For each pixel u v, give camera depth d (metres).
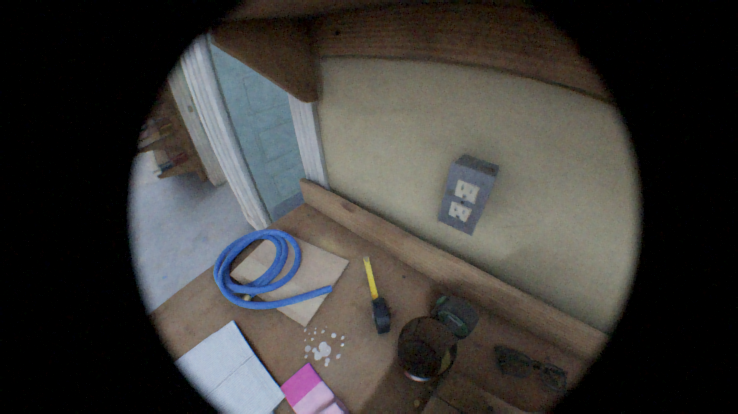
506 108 0.229
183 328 0.321
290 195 1.717
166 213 1.836
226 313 0.359
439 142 0.313
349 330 0.357
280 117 1.345
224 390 0.249
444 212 0.324
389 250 0.481
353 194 0.532
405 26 0.222
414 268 0.460
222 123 1.070
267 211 1.616
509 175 0.273
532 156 0.240
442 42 0.211
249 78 1.053
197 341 0.308
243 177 1.335
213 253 1.493
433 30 0.208
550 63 0.161
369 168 0.442
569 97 0.179
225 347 0.301
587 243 0.244
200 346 0.295
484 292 0.363
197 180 2.332
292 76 0.322
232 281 0.415
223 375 0.266
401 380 0.296
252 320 0.356
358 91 0.347
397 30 0.231
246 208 1.535
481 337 0.346
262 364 0.299
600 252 0.236
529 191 0.266
